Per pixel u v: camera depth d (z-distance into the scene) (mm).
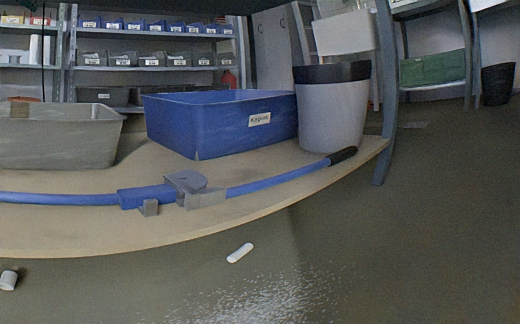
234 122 573
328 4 2069
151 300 189
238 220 261
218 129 559
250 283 185
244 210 282
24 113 747
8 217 280
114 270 285
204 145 545
